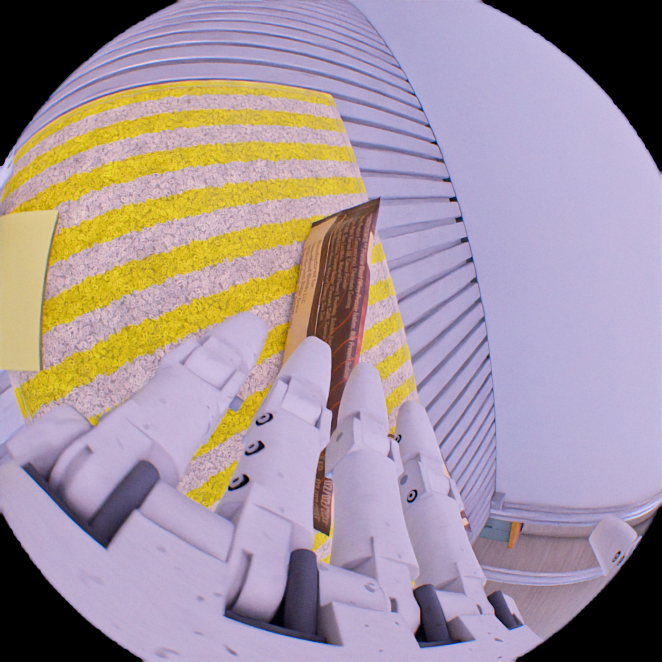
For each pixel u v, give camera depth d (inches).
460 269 15.80
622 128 4.79
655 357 9.54
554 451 16.87
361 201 10.10
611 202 9.42
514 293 16.10
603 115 5.96
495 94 11.27
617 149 6.93
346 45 10.76
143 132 5.11
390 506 2.04
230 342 2.67
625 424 12.10
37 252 3.52
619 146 6.57
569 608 15.44
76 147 3.90
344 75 10.13
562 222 12.40
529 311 15.78
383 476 2.36
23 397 3.53
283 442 2.03
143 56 4.27
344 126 9.94
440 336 14.29
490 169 14.07
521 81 9.45
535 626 18.65
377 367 10.40
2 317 2.93
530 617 22.88
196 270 6.38
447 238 14.85
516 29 5.14
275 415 2.29
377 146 11.59
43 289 3.78
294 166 8.19
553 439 16.76
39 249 3.54
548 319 15.05
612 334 12.07
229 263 6.92
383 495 2.13
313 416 2.65
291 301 8.11
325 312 6.72
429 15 9.43
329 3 9.81
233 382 2.28
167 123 5.49
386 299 10.81
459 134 14.24
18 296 3.26
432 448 3.33
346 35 10.67
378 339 10.46
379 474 2.35
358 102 11.04
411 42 12.18
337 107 9.73
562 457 16.45
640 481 10.37
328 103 9.18
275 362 7.75
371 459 2.49
